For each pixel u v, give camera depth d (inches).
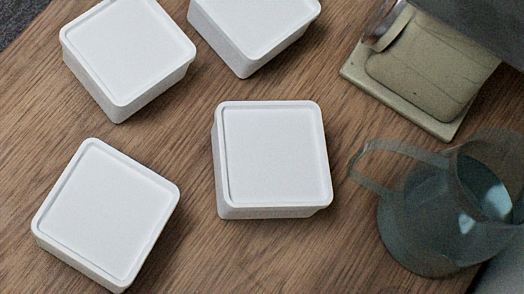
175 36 39.70
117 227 35.47
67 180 36.16
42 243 36.06
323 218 39.22
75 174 36.31
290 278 37.87
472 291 40.35
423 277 38.52
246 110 38.41
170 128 40.39
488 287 38.63
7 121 39.74
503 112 42.56
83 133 39.85
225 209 37.18
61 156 39.25
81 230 35.28
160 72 38.81
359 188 40.04
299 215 38.43
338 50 43.16
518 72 43.65
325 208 39.44
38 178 38.69
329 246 38.68
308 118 38.55
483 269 41.05
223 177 36.60
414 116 41.45
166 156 39.76
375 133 41.36
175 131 40.35
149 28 39.73
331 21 43.87
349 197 39.80
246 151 37.53
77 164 36.50
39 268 36.97
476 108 42.51
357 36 43.64
